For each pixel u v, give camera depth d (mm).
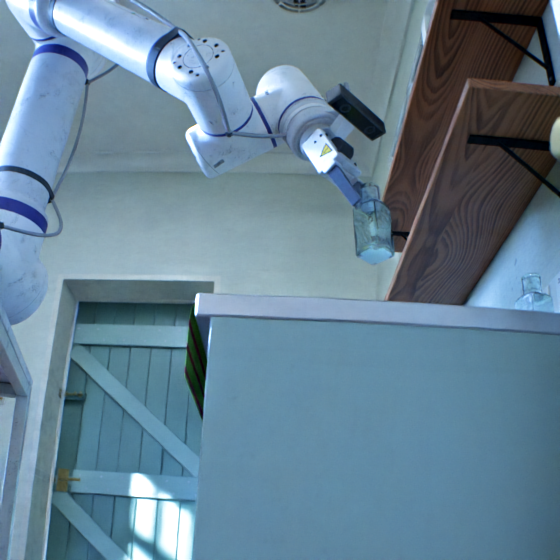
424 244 1330
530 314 733
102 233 3313
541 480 678
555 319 729
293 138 995
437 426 702
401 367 723
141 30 973
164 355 3396
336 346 735
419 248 1348
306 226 3254
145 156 3370
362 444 702
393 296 1591
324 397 719
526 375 712
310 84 1038
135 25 982
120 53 1009
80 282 3284
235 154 1063
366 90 2778
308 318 747
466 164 1049
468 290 1519
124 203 3357
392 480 689
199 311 756
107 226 3323
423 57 1177
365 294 3130
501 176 1069
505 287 1283
